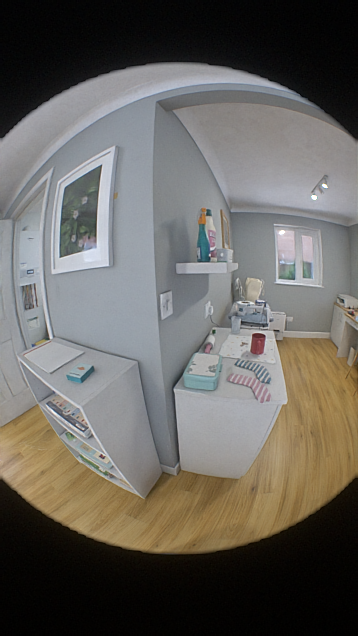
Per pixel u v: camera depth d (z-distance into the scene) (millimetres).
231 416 653
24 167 651
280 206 2425
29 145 416
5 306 1119
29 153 513
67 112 303
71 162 607
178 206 709
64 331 856
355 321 1494
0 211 1092
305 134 481
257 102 282
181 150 694
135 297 621
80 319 769
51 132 430
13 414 995
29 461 585
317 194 1481
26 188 855
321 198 1547
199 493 683
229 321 2771
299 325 2949
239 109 482
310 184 1296
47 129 369
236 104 433
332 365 1842
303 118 302
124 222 571
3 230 941
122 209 562
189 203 839
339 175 769
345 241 2139
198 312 1062
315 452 719
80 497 485
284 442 985
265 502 459
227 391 661
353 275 2135
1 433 665
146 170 494
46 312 876
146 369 681
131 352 688
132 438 605
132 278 608
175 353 765
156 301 594
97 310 708
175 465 867
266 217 2744
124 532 256
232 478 777
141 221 548
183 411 737
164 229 608
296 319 2954
